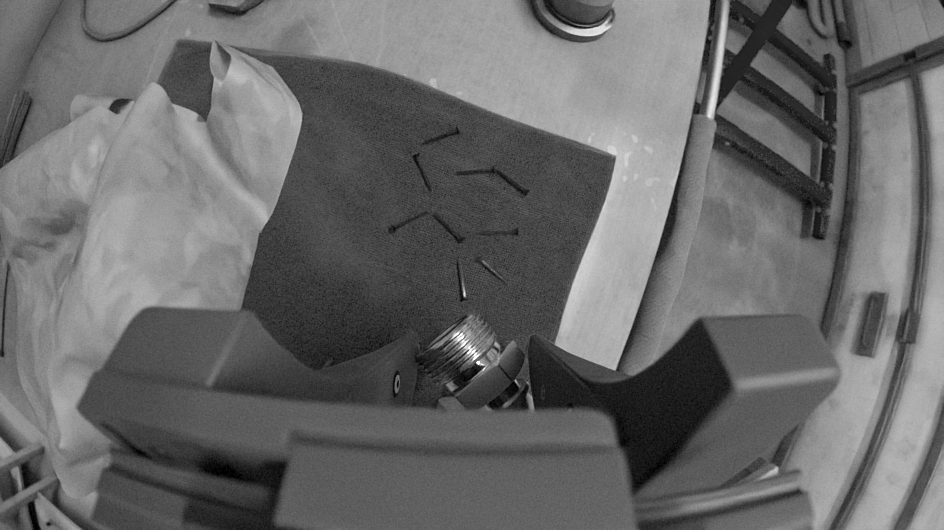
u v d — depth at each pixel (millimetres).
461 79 241
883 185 1036
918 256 810
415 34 238
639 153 249
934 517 422
